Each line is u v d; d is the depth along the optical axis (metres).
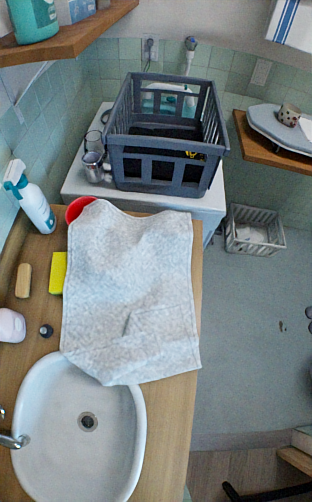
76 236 0.529
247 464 0.998
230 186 1.452
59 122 0.725
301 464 0.779
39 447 0.450
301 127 0.772
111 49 0.753
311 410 1.125
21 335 0.482
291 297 1.482
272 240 1.687
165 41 0.706
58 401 0.541
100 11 0.402
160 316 0.531
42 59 0.273
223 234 1.693
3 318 0.430
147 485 0.364
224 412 1.155
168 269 0.573
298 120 0.797
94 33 0.311
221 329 1.384
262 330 1.380
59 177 0.820
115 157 0.560
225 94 0.886
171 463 0.389
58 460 0.458
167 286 0.562
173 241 0.543
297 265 1.597
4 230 0.532
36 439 0.454
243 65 0.743
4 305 0.534
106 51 0.761
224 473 0.979
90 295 0.537
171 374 0.472
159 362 0.487
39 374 0.474
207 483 0.953
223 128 0.520
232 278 1.539
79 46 0.275
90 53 0.770
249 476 0.960
